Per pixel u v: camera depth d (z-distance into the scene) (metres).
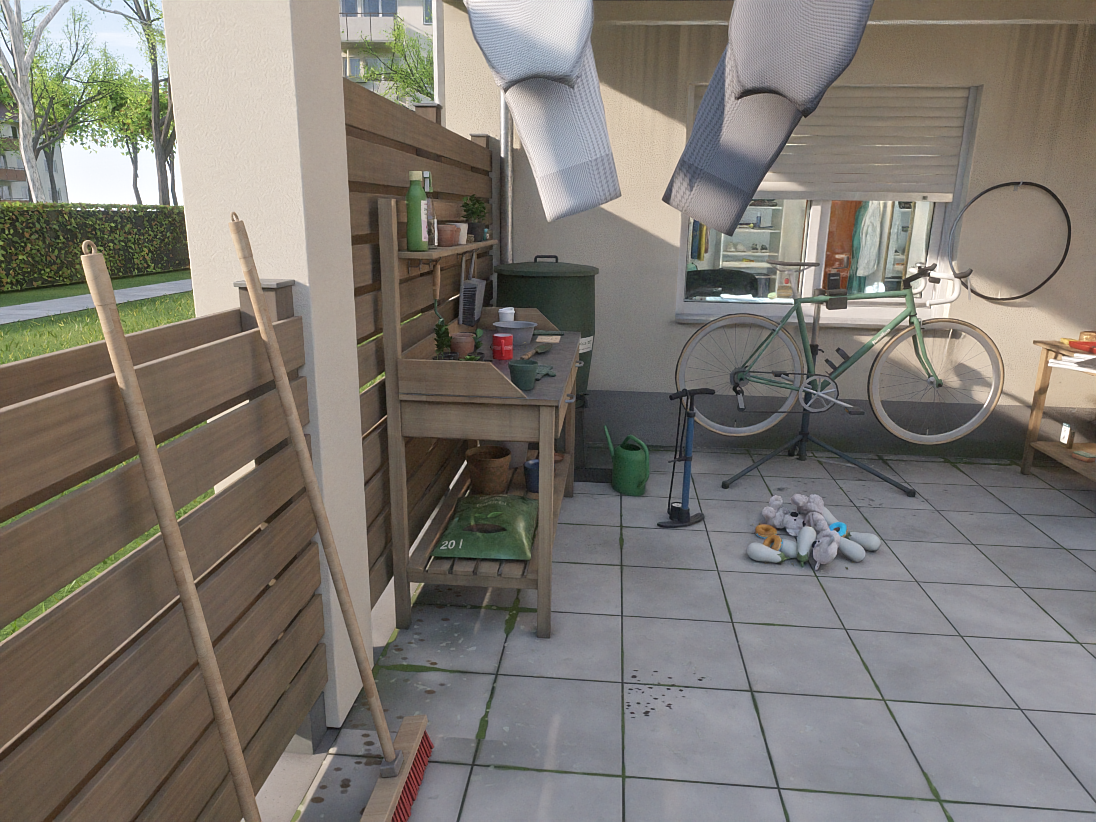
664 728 2.109
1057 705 2.240
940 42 3.988
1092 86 3.980
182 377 1.296
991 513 3.701
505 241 4.352
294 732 1.831
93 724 1.102
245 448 1.530
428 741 1.987
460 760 1.972
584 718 2.145
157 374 1.224
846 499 3.852
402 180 2.563
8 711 0.943
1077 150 4.065
